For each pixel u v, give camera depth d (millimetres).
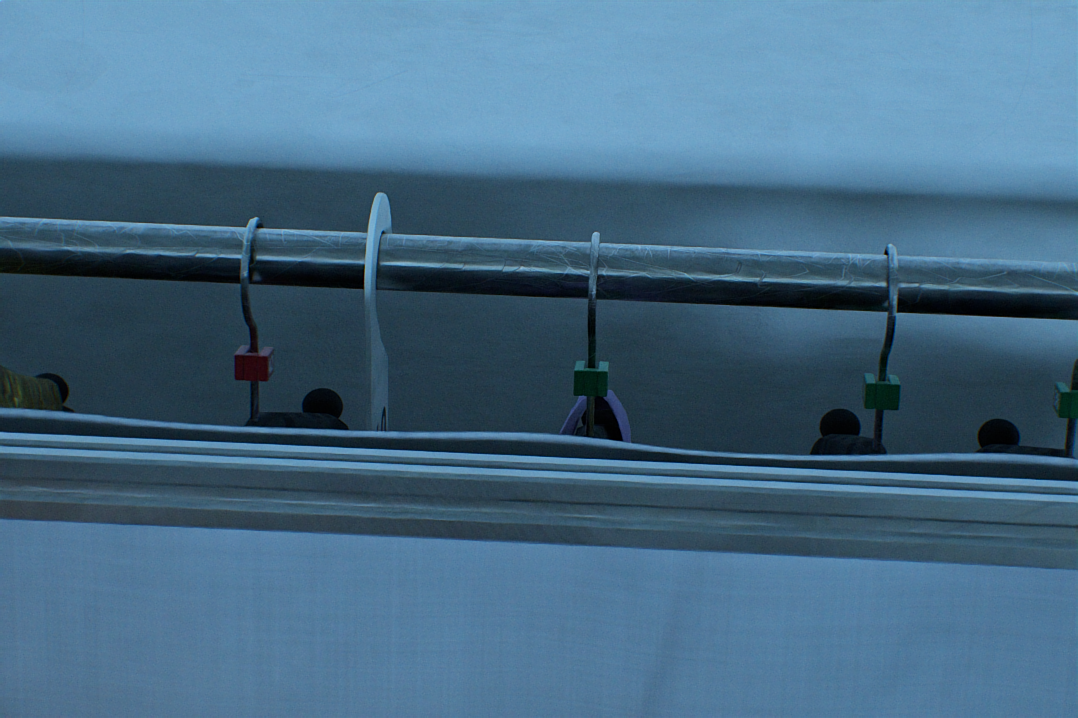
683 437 1365
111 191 1342
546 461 654
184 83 1321
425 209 1334
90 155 1336
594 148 1318
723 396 1356
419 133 1322
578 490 640
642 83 1306
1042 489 646
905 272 982
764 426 1360
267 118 1324
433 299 1349
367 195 1334
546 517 645
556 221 1332
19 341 1371
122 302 1361
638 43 1300
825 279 982
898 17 1288
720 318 1343
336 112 1321
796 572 676
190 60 1317
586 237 1334
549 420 1366
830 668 685
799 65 1298
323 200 1336
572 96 1311
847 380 1349
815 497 637
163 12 1310
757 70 1300
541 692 702
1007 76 1294
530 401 1364
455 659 698
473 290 996
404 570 688
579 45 1302
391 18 1304
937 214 1318
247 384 1371
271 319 1358
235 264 995
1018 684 693
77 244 997
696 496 639
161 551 690
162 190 1340
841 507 637
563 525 643
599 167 1321
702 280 985
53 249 998
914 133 1306
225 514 648
